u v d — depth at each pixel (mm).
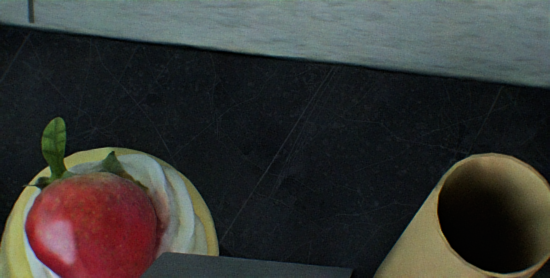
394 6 510
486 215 475
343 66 552
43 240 440
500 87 557
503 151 546
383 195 531
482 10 510
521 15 512
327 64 551
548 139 551
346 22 523
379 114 544
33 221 443
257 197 522
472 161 435
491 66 551
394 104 547
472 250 501
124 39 546
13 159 513
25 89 525
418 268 447
